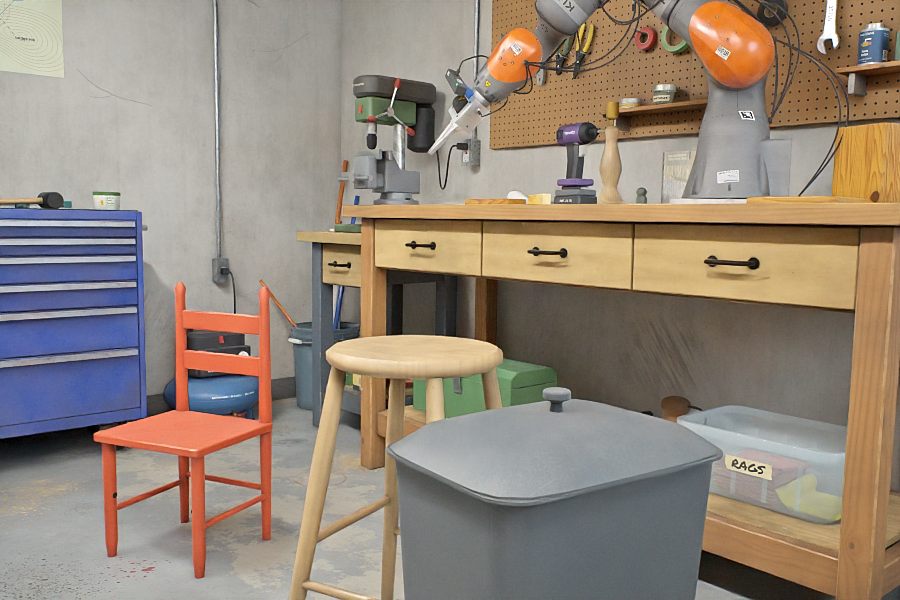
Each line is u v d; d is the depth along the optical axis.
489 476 0.939
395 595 1.873
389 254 2.659
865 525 1.555
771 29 2.275
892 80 2.047
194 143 3.480
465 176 3.298
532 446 0.980
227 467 2.804
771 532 1.760
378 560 2.063
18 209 2.622
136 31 3.281
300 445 3.088
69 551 2.087
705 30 1.964
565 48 2.805
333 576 1.967
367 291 2.749
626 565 1.027
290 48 3.735
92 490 2.549
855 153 1.916
